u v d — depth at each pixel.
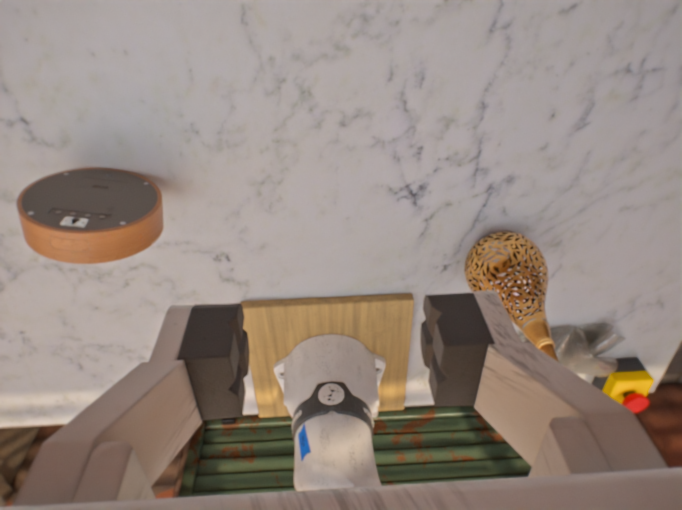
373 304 0.753
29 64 0.544
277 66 0.559
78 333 0.782
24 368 0.822
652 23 0.551
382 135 0.613
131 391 0.081
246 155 0.620
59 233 0.499
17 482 1.951
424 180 0.653
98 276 0.718
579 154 0.642
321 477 0.615
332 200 0.664
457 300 0.099
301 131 0.605
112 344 0.800
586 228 0.712
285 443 2.193
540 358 0.085
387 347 0.810
